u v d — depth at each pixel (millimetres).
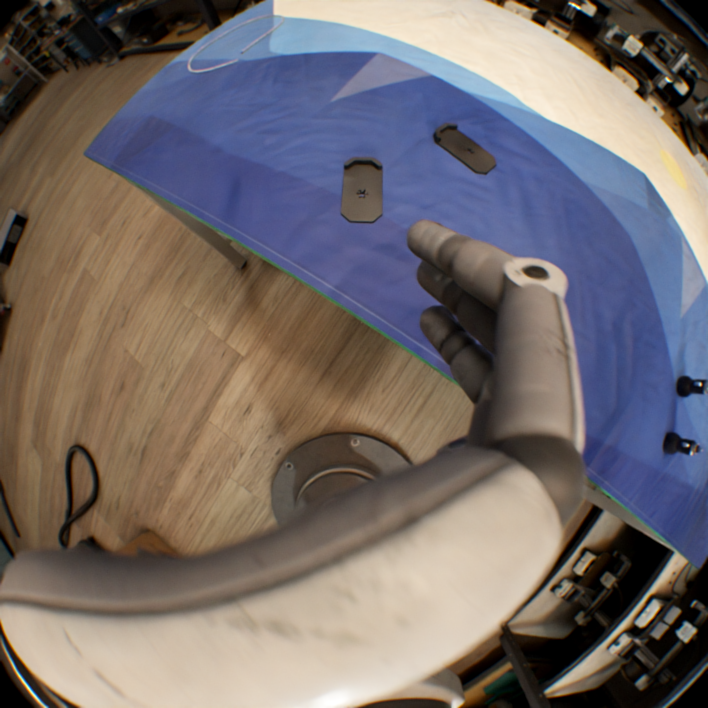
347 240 277
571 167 269
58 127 1341
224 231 284
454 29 292
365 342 1062
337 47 297
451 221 273
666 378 247
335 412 1055
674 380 245
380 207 273
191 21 1108
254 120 293
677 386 241
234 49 310
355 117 285
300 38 303
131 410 1100
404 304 271
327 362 1065
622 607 689
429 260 98
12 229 1134
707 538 205
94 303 1143
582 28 370
